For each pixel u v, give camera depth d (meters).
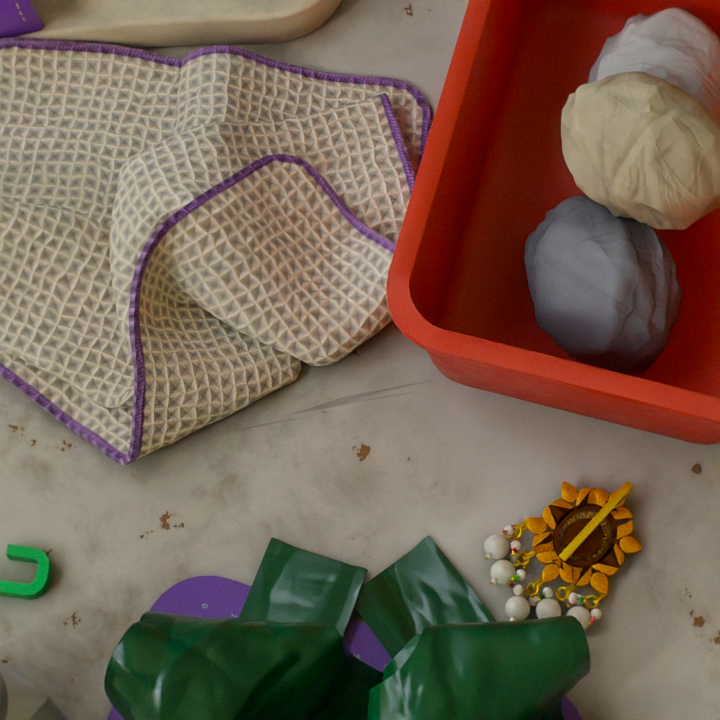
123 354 0.848
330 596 0.812
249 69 0.885
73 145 0.888
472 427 0.841
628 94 0.793
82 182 0.882
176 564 0.825
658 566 0.818
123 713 0.754
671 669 0.803
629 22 0.855
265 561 0.820
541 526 0.818
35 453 0.844
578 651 0.748
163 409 0.818
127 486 0.837
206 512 0.832
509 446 0.838
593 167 0.797
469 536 0.825
